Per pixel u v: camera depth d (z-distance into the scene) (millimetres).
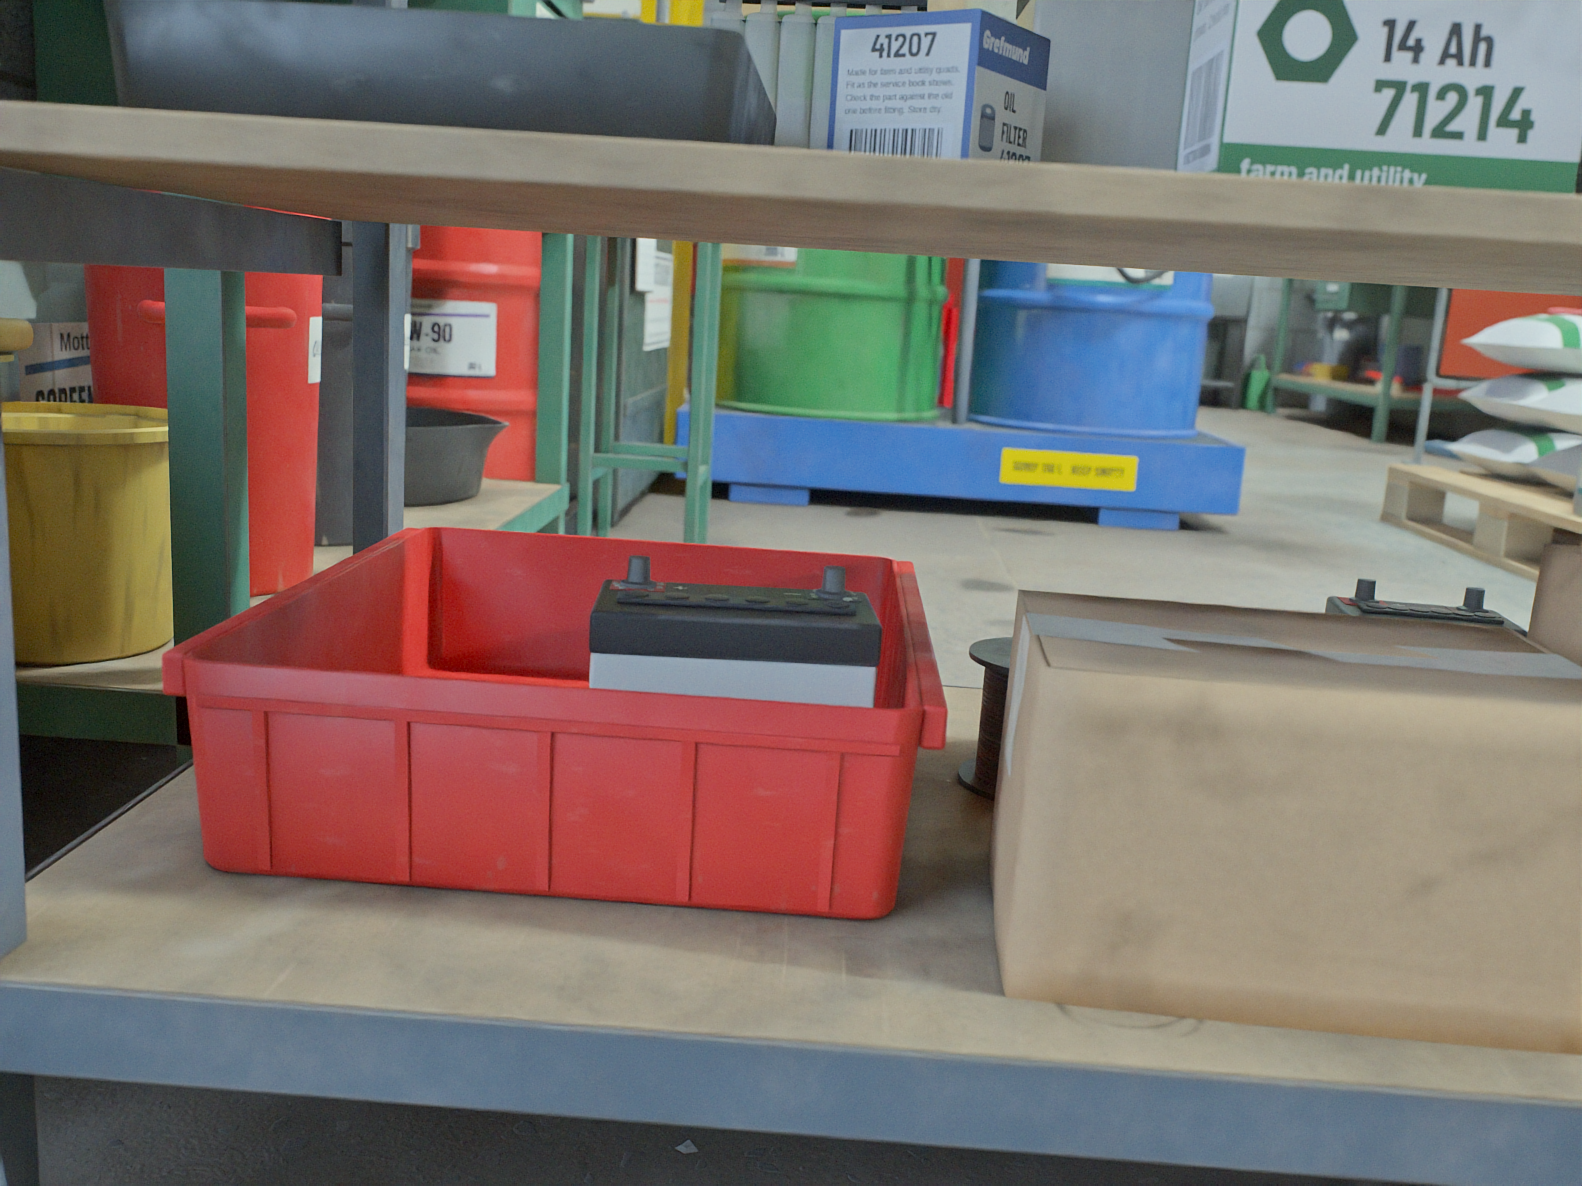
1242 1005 627
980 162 523
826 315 3281
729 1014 609
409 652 1048
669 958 656
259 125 531
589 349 2366
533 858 705
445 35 578
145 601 1124
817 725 680
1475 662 675
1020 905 630
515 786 695
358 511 1145
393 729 691
